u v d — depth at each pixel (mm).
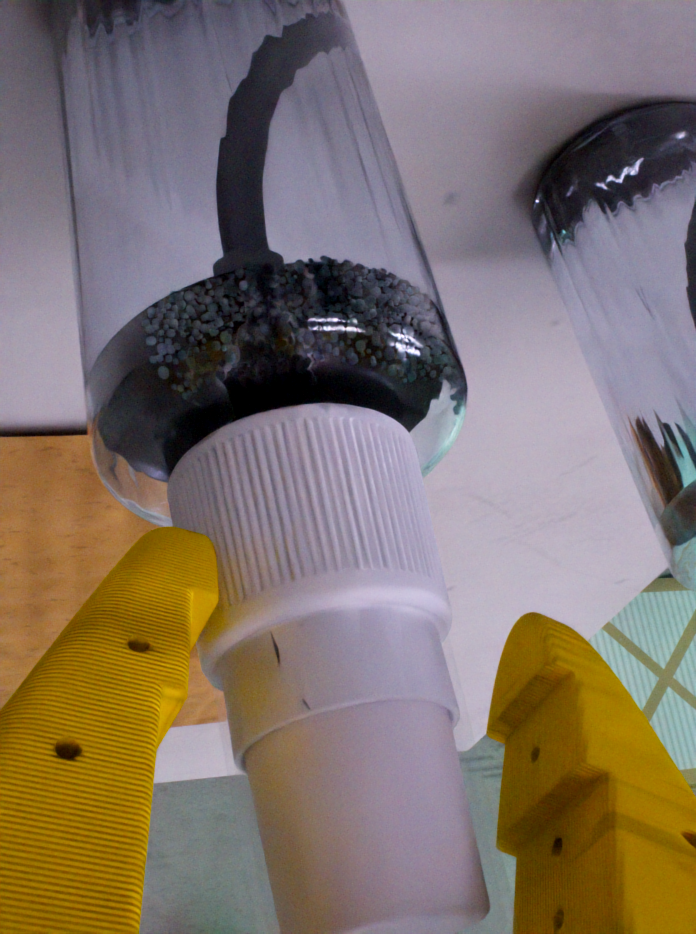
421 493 97
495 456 254
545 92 166
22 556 238
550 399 239
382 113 163
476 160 175
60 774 63
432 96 162
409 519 92
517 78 162
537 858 87
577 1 153
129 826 62
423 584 88
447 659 359
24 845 59
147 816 64
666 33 161
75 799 62
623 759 85
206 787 2228
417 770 81
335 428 92
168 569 80
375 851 77
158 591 78
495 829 2377
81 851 60
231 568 88
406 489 94
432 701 85
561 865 83
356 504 89
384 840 77
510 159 176
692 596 2716
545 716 92
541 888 84
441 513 273
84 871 59
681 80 169
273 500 89
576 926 77
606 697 90
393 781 79
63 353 193
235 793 2240
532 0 151
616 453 265
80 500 225
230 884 2134
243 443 92
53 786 62
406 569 88
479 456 253
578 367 230
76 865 59
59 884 58
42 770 63
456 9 150
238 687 86
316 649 83
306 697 82
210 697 333
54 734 65
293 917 78
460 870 78
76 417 209
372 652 84
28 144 154
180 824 2169
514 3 151
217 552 89
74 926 57
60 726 65
